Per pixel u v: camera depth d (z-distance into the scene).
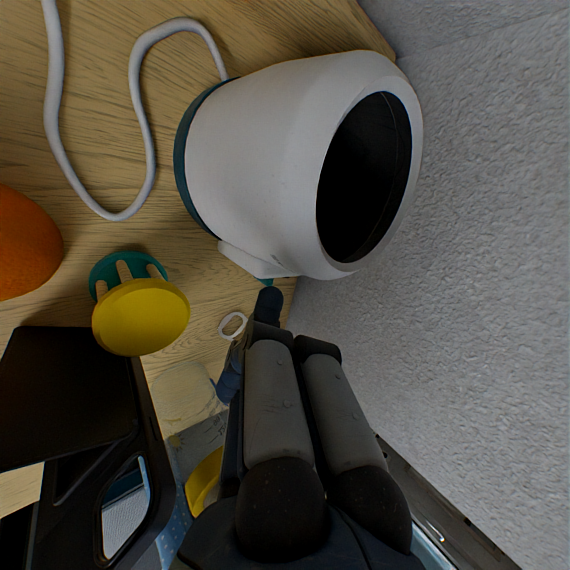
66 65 0.124
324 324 0.332
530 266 0.171
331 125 0.084
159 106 0.155
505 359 0.186
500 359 0.188
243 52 0.172
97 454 0.130
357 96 0.085
